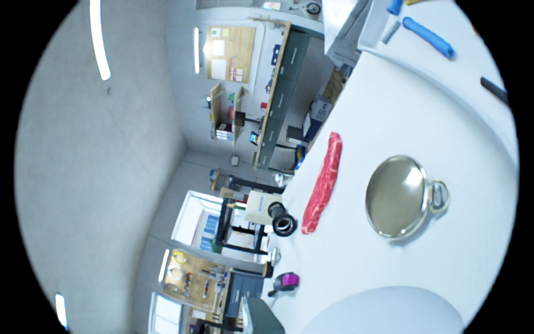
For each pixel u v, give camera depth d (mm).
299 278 160
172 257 1784
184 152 2919
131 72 887
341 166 143
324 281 108
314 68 1426
